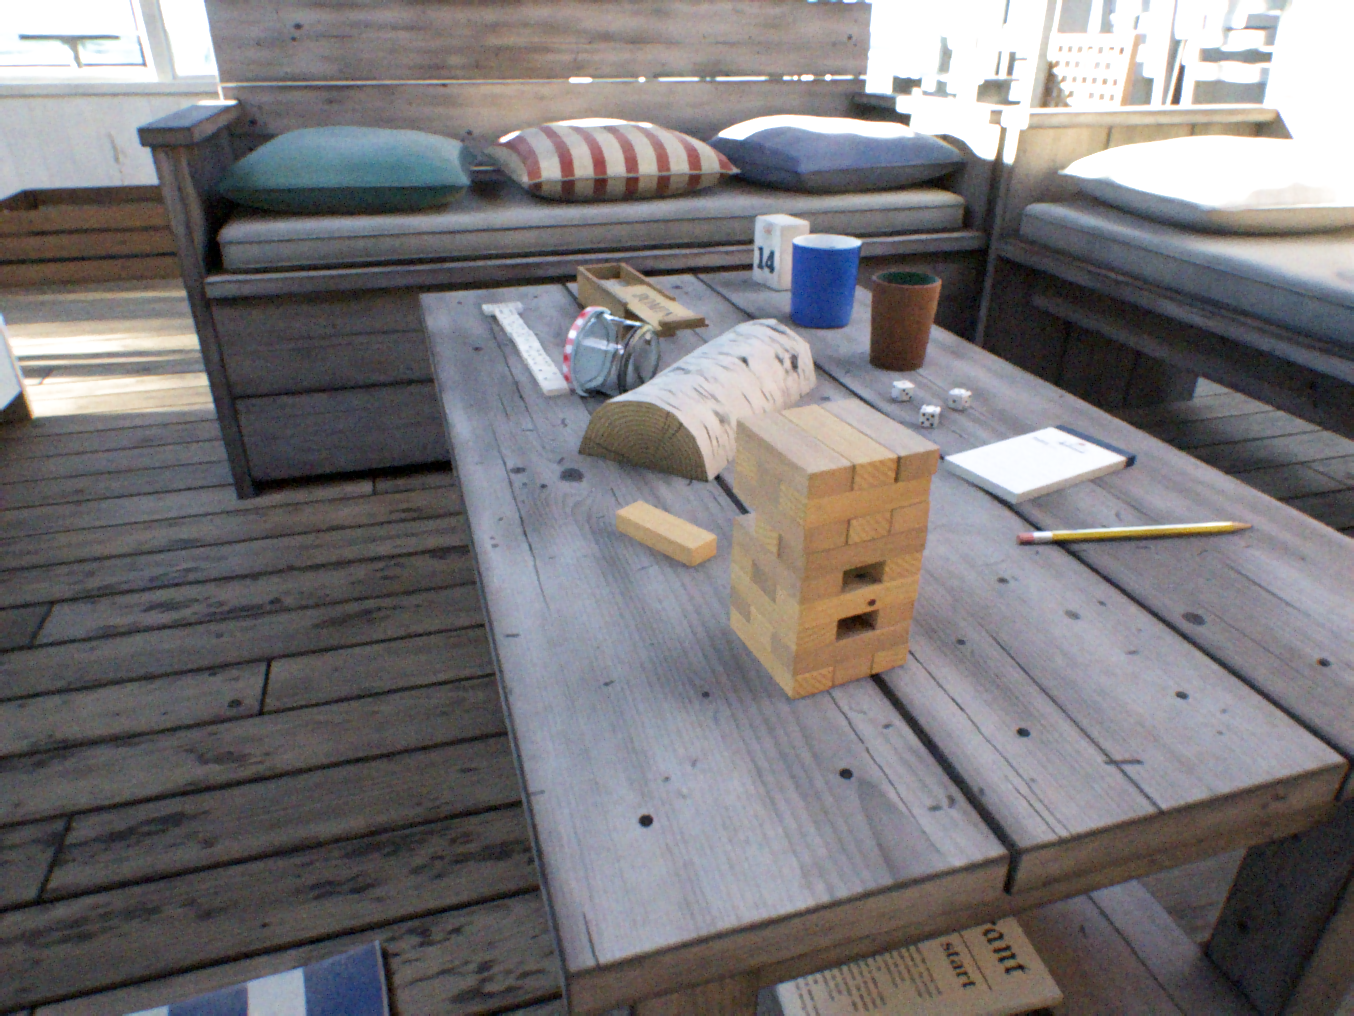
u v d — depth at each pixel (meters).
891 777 0.435
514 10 1.908
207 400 2.087
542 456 0.761
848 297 1.078
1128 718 0.472
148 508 1.616
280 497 1.655
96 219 2.961
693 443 0.711
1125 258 1.478
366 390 1.623
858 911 0.379
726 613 0.557
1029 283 1.834
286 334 1.541
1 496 1.655
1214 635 0.539
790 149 1.721
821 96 2.165
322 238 1.497
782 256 1.220
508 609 0.560
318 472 1.666
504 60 1.945
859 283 1.797
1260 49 3.724
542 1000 0.803
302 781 1.030
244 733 1.100
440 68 1.919
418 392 1.650
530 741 0.456
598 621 0.549
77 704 1.147
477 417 0.838
